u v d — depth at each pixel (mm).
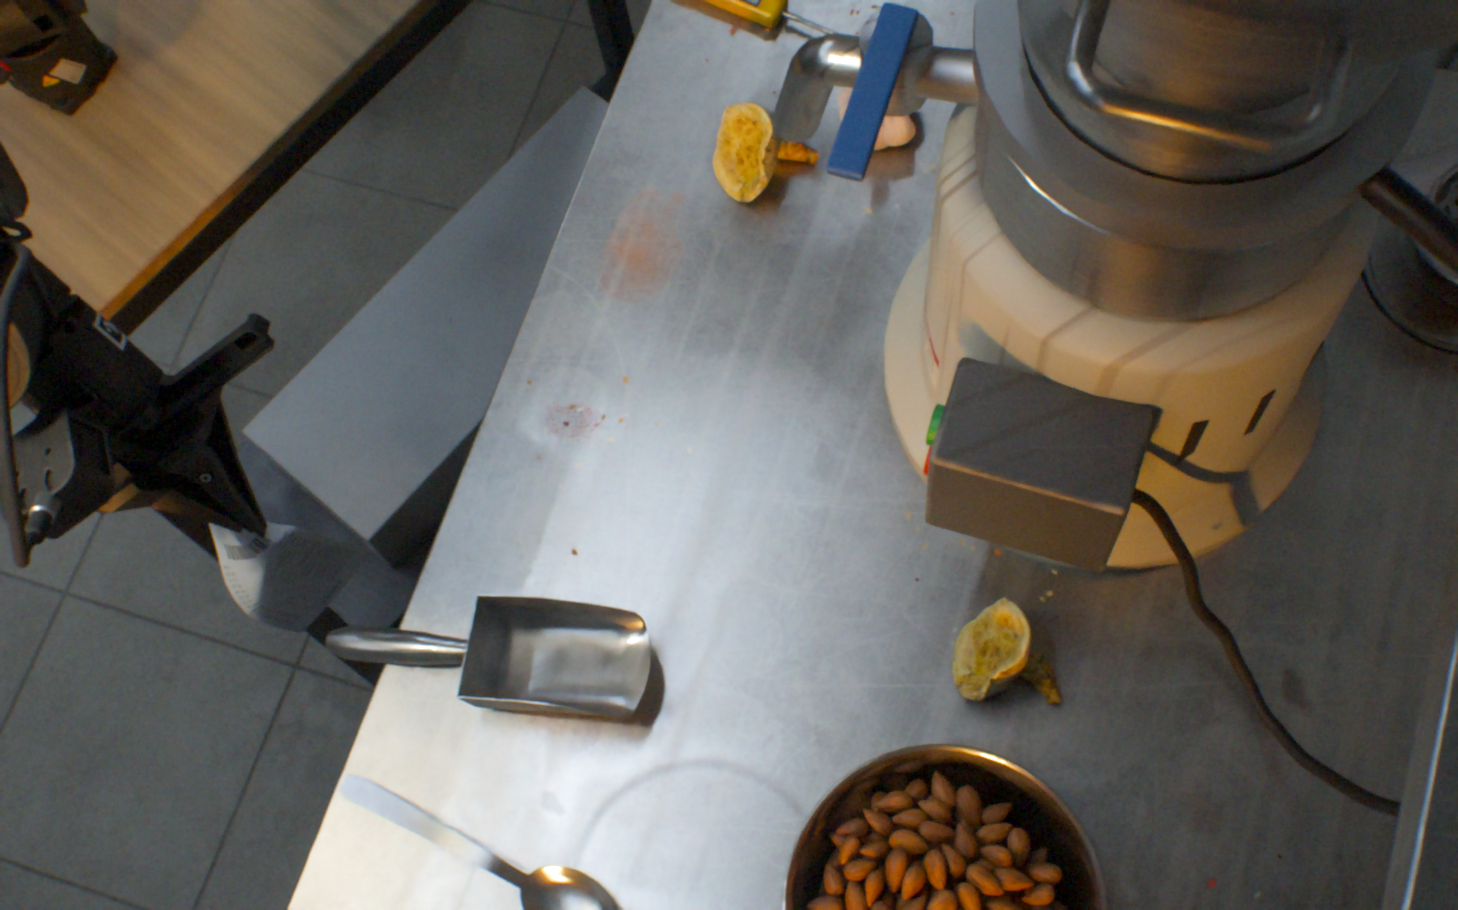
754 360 1065
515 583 1025
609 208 1111
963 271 826
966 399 831
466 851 952
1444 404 1023
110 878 1867
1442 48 1494
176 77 1128
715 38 1151
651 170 1118
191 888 1857
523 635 1008
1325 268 791
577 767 983
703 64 1144
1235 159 664
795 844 907
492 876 965
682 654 1002
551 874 957
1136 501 860
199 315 2104
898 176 1104
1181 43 525
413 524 1778
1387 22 478
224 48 1134
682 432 1052
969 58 794
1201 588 994
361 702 1916
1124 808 953
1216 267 724
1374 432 1020
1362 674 970
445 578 1029
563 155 1857
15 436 776
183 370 840
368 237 2125
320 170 2164
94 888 1864
